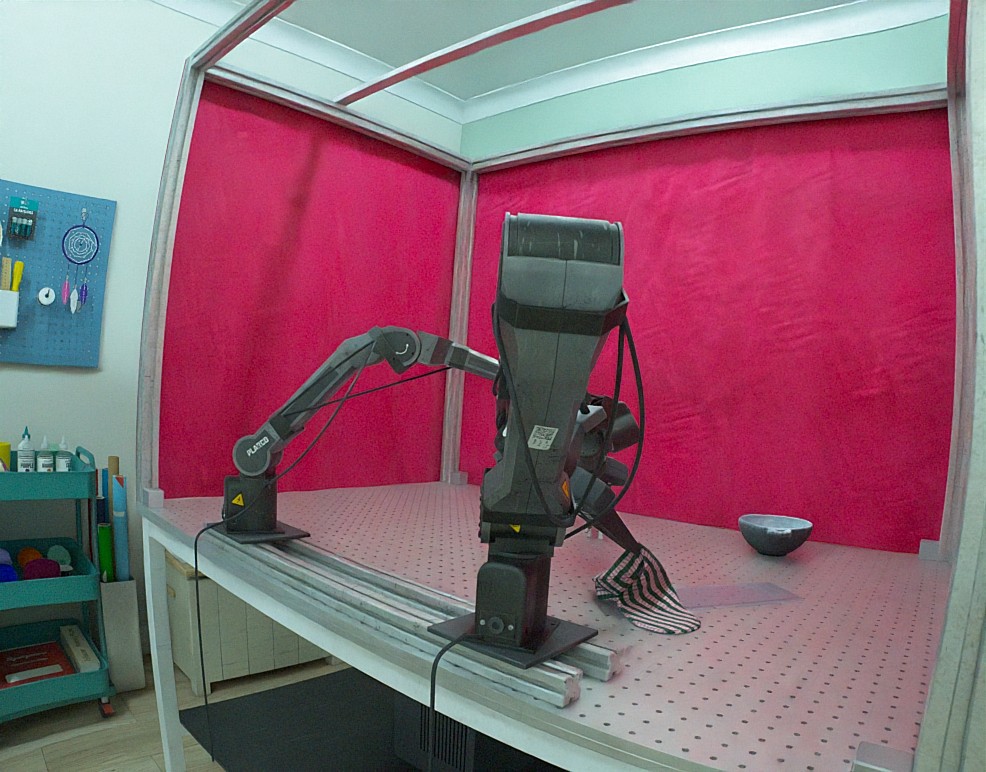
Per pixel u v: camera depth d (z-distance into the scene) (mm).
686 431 1479
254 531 930
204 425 1337
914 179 1129
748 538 1142
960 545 327
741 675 598
